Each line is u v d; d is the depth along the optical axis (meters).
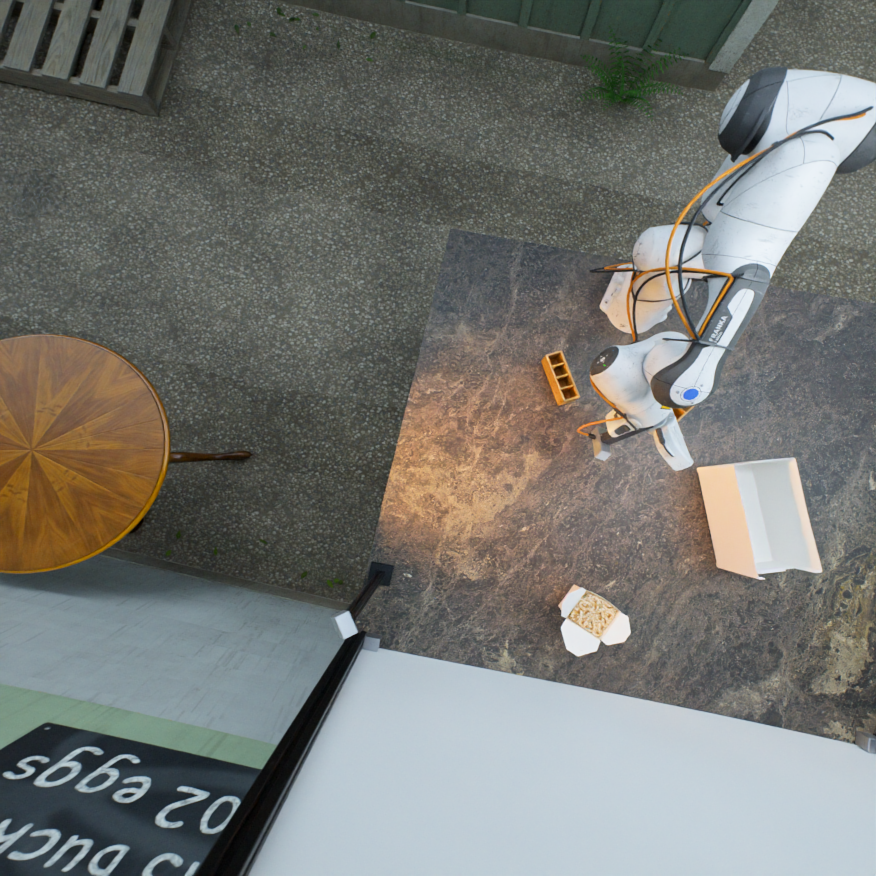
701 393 0.753
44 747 0.790
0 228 2.262
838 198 2.294
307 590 2.083
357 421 2.166
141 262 2.247
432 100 2.345
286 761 0.646
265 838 0.540
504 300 1.322
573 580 1.240
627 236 2.270
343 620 0.758
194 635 1.398
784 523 1.176
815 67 2.368
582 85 2.356
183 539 2.105
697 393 0.752
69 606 1.410
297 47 2.372
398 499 1.261
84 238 2.258
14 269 2.240
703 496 1.258
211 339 2.206
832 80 0.615
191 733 0.910
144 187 2.288
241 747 0.901
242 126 2.325
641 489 1.266
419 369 1.300
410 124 2.330
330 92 2.347
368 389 2.183
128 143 2.312
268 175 2.297
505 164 2.309
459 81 2.356
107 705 0.970
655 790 0.803
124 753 0.812
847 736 1.201
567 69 2.365
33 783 0.716
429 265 2.250
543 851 0.612
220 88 2.347
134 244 2.256
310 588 2.084
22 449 1.425
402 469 1.270
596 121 2.335
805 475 1.272
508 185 2.296
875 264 2.258
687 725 1.099
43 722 0.857
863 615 1.233
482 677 1.152
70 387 1.447
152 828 0.679
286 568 2.093
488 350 1.306
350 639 1.139
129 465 1.421
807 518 1.098
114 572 1.788
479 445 1.277
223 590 1.872
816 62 2.371
